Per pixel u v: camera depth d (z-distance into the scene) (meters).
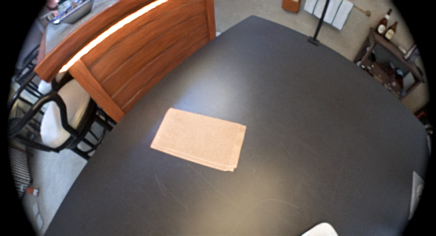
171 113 0.441
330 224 0.276
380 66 0.764
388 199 0.267
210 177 0.358
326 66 0.533
